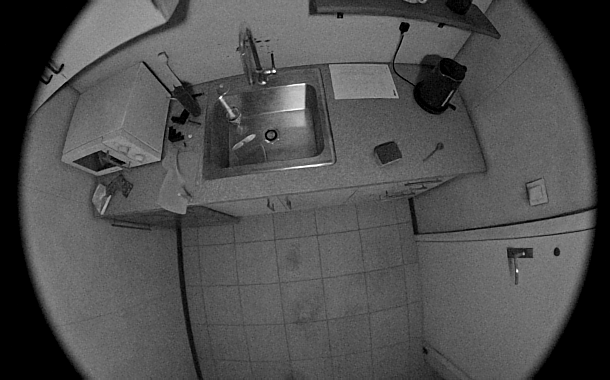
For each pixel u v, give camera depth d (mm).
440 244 1238
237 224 1649
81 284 604
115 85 604
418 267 1549
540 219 499
